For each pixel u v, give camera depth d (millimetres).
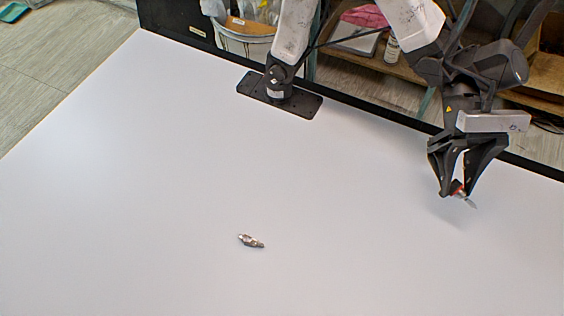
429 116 1845
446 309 645
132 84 927
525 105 1819
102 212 753
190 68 950
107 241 722
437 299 654
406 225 724
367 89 1943
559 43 1705
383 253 697
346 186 770
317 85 916
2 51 2146
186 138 840
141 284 679
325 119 859
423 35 564
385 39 1805
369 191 763
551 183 763
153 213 749
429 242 706
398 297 657
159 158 815
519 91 1688
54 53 2130
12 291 678
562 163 1693
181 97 902
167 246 714
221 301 660
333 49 1801
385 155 806
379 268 683
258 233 722
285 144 826
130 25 2238
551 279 667
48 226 740
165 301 663
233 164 803
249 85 903
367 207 745
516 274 673
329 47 1809
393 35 1607
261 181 780
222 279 680
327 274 680
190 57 970
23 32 2225
